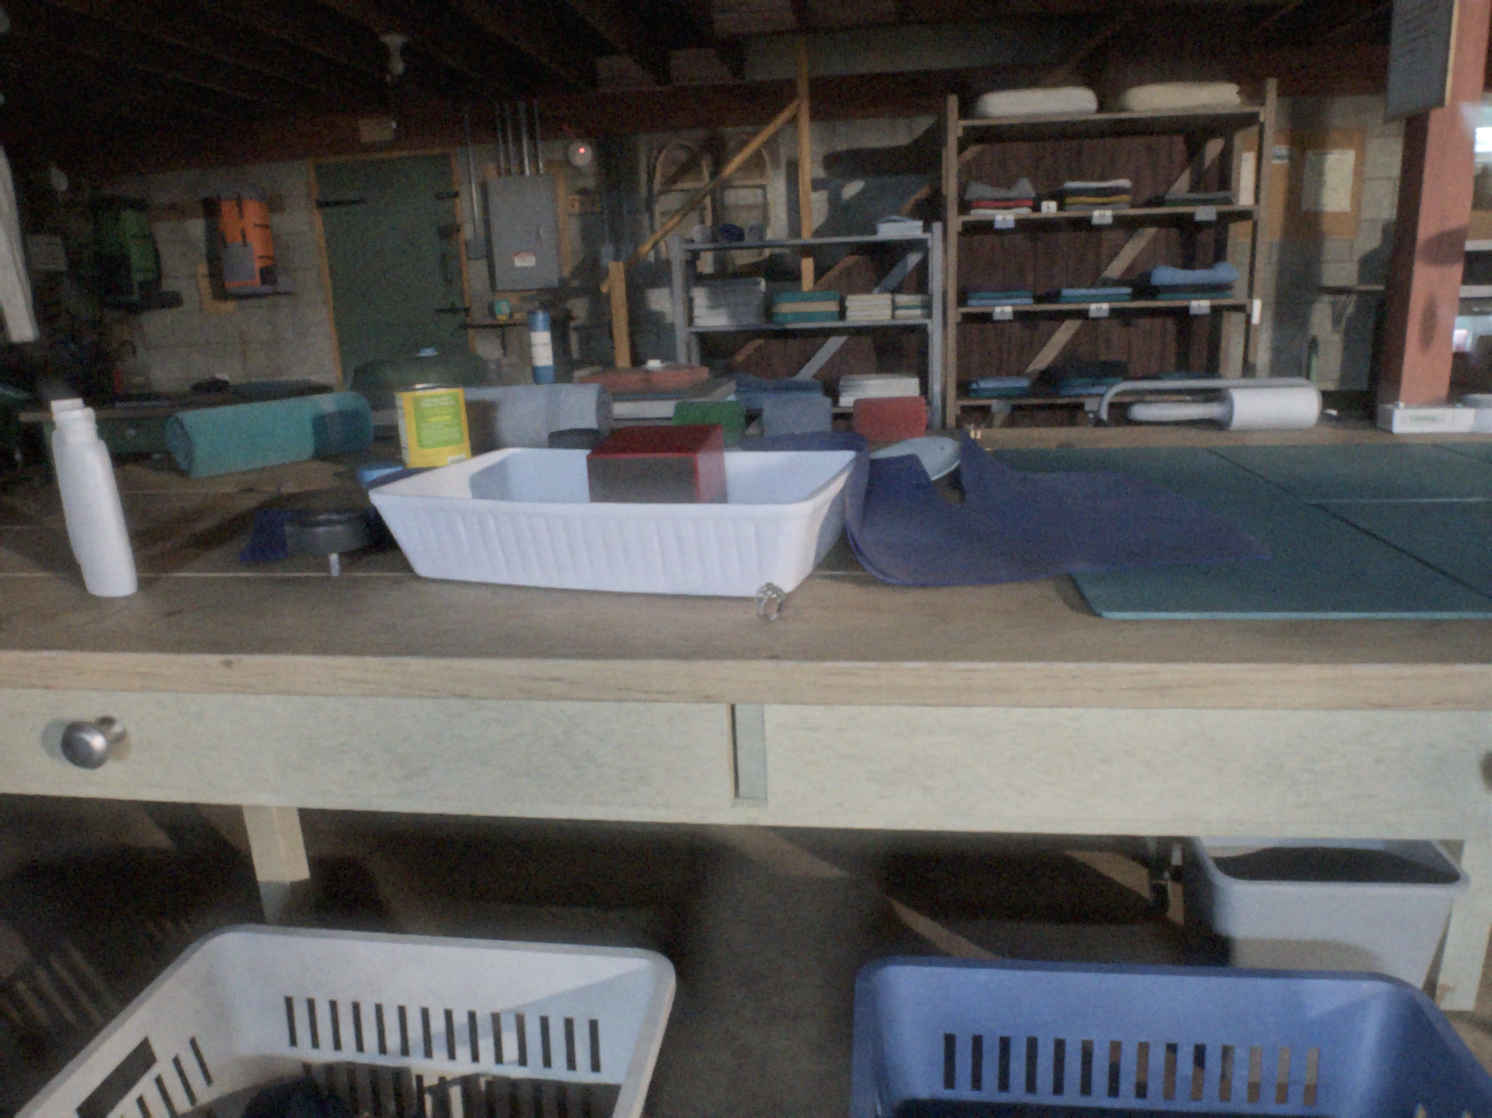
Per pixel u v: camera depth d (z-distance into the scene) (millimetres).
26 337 2486
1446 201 1714
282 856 1522
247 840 1920
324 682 567
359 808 659
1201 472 948
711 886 1718
